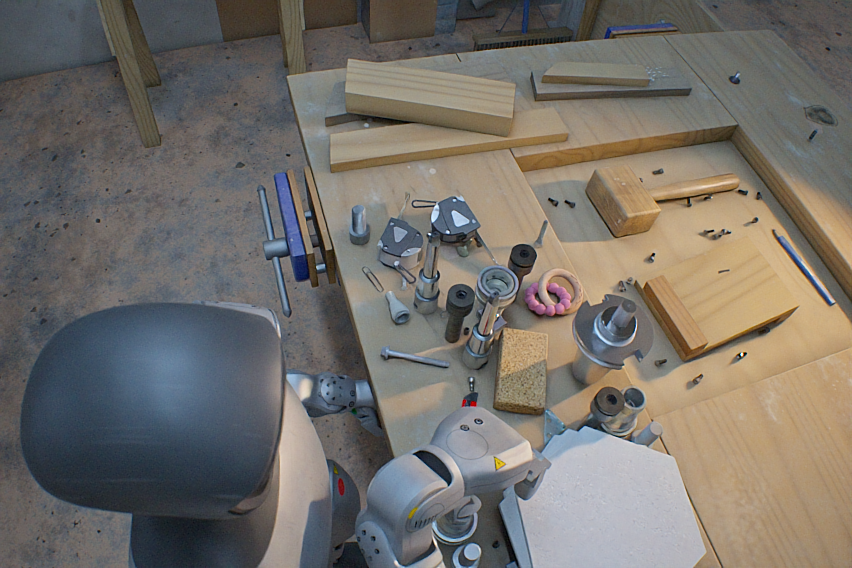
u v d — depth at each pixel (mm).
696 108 1172
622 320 692
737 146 1178
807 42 2951
